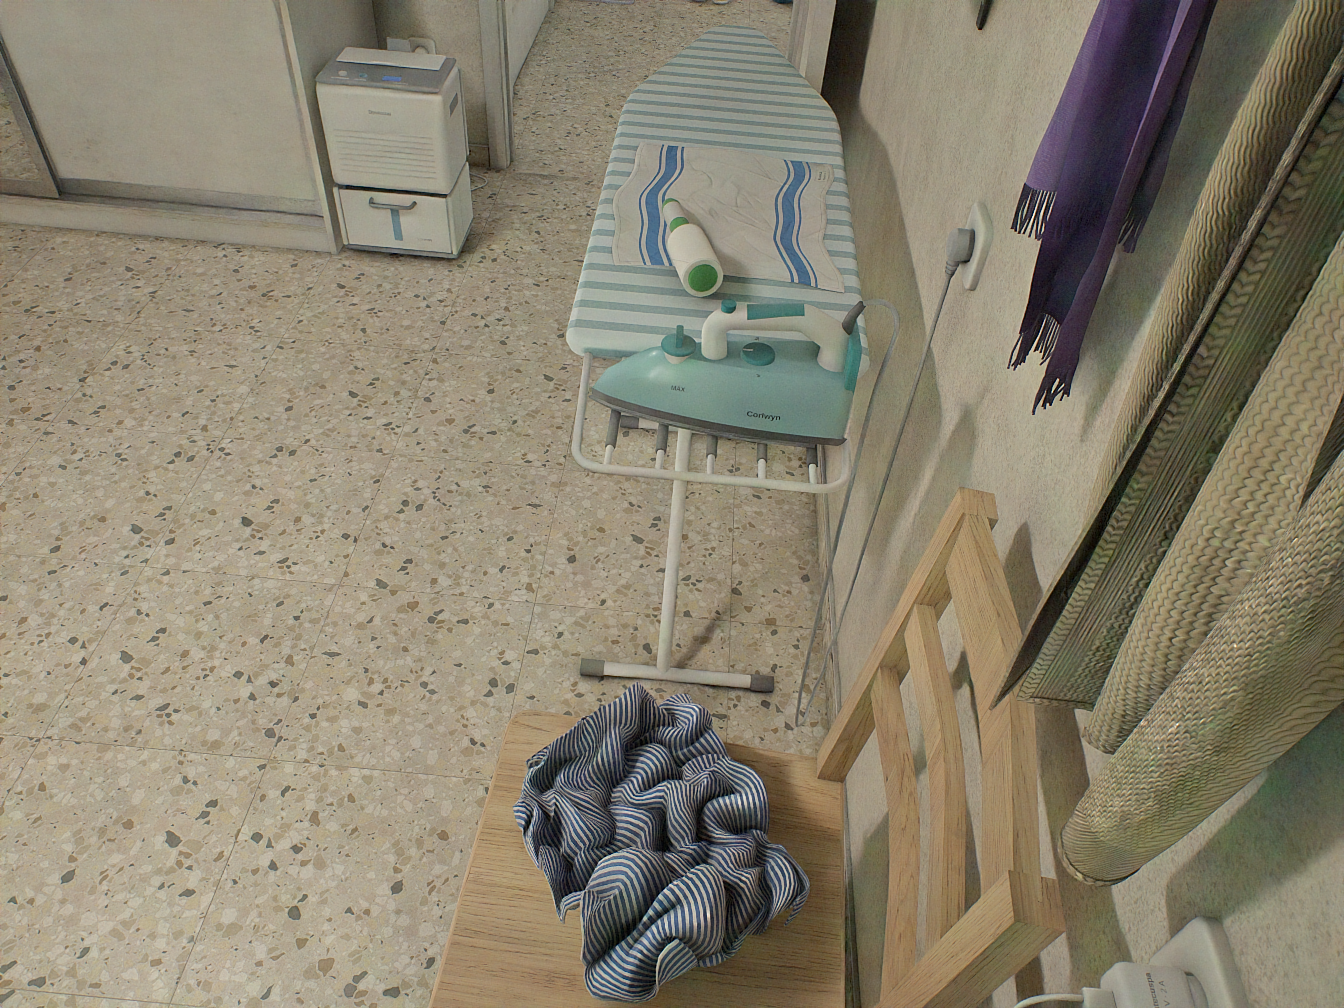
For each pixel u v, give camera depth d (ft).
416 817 5.404
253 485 7.127
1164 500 1.546
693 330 3.888
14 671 5.899
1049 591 1.751
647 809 3.553
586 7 14.548
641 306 3.985
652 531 7.053
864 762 5.033
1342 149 1.147
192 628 6.202
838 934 3.609
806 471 7.611
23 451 7.225
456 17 9.748
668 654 6.080
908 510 4.590
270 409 7.729
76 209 9.204
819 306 4.067
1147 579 1.660
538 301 9.026
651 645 6.334
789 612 6.602
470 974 3.435
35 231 9.325
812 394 3.374
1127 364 2.446
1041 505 2.932
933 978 2.406
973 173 4.012
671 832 3.580
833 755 3.916
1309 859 1.611
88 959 4.780
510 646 6.258
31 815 5.273
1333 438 1.158
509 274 9.315
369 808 5.423
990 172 3.774
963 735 3.467
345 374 8.097
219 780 5.484
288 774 5.537
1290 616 1.241
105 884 5.040
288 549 6.716
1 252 9.039
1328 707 1.429
